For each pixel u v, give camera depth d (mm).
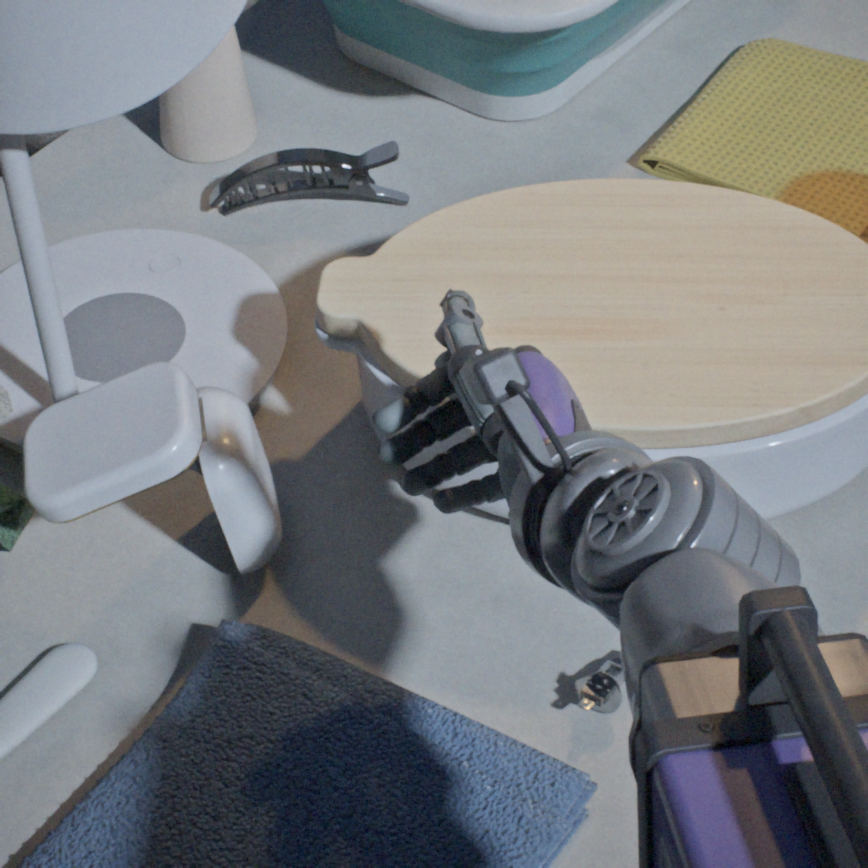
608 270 1107
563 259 1115
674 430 1023
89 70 969
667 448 1031
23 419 1151
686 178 1302
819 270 1101
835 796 574
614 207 1145
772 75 1364
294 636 1054
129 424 1028
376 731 981
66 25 953
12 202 1043
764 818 604
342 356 1202
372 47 1386
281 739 981
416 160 1332
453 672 1034
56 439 1042
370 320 1085
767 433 1034
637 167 1318
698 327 1073
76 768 1000
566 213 1143
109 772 981
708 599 718
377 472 1134
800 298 1086
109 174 1332
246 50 1426
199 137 1324
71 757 1005
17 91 973
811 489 1074
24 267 1074
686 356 1057
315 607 1067
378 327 1081
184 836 945
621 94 1375
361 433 1156
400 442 985
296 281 1251
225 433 1034
